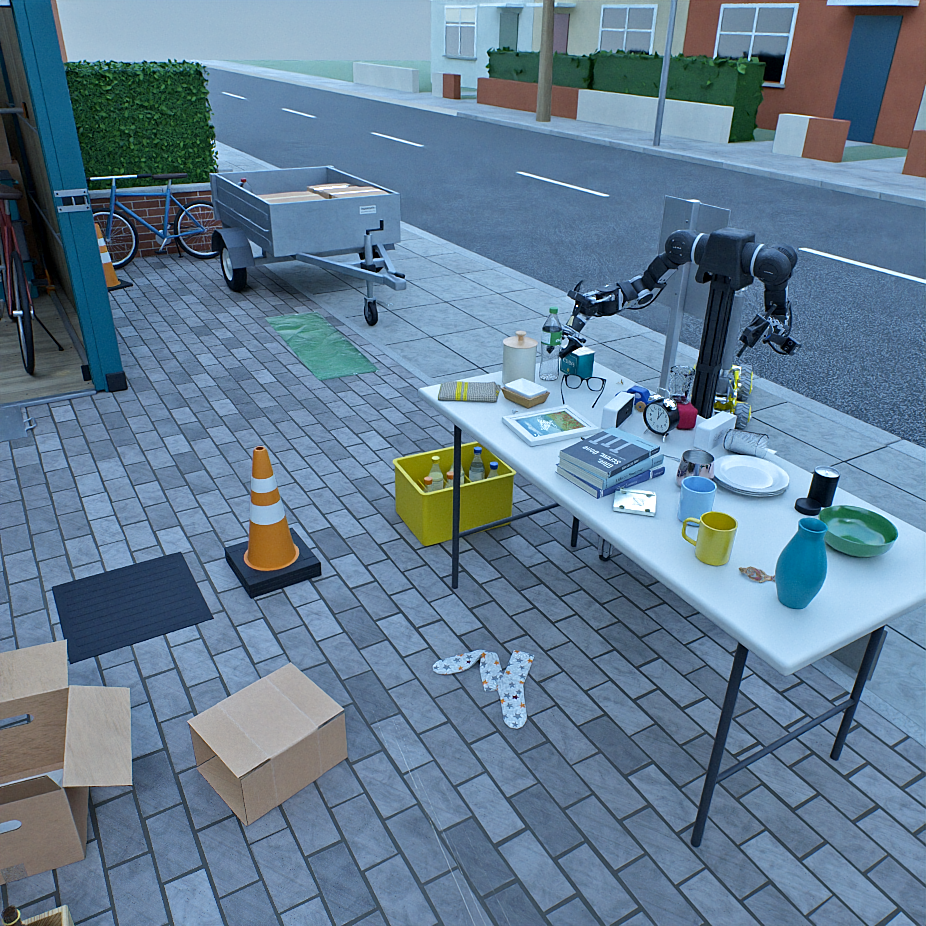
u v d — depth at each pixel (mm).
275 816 2055
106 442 3831
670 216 3360
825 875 1948
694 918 1845
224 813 2061
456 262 6869
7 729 2077
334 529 3225
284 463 3692
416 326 5397
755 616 1644
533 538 3197
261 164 11228
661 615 2799
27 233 5825
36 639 2614
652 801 2123
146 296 5840
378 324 5417
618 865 1959
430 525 3091
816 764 2243
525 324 5484
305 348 4981
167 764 2192
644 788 2159
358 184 6121
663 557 1820
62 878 1896
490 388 2588
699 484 1963
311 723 2096
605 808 2102
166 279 6223
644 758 2246
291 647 2609
